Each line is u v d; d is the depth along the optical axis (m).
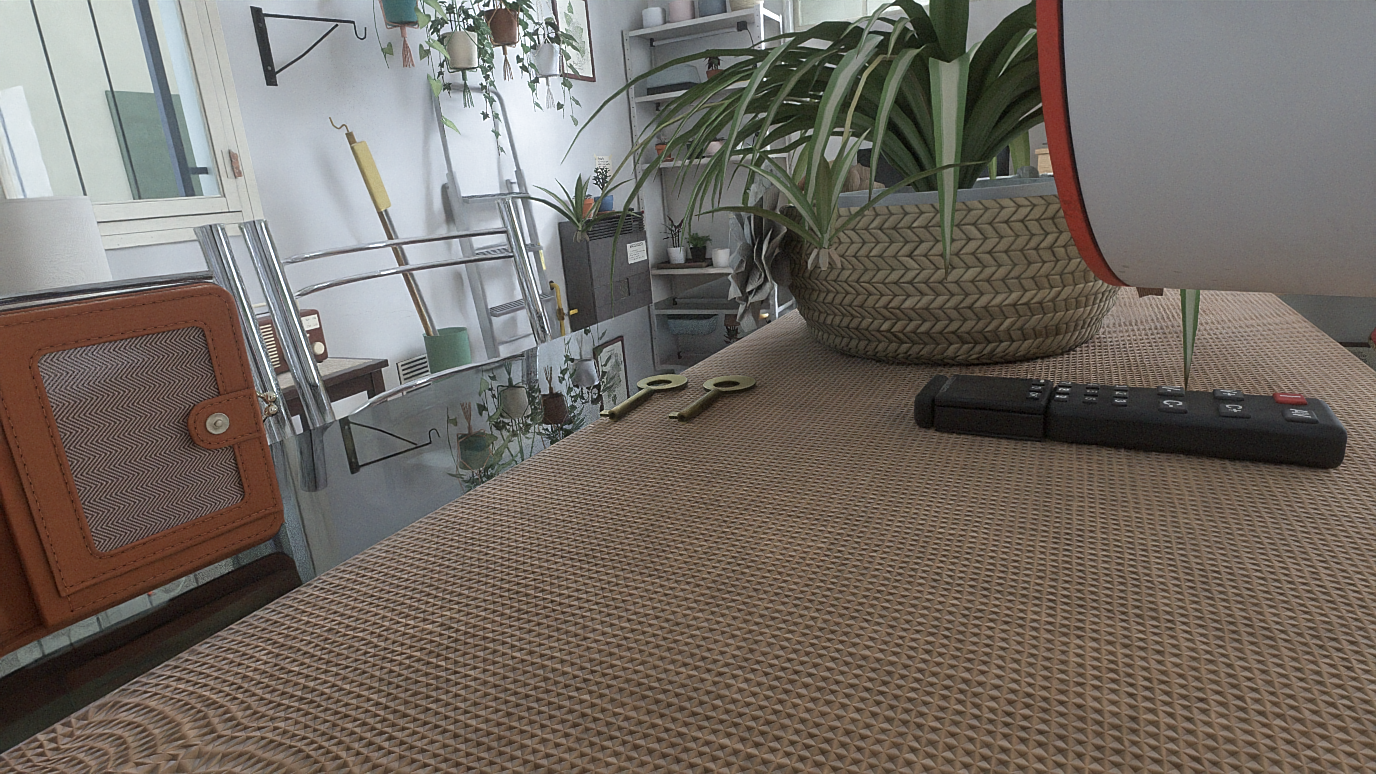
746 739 0.175
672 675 0.200
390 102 2.556
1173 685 0.180
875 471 0.322
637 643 0.215
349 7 2.386
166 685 0.213
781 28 3.875
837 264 0.302
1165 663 0.187
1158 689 0.179
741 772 0.165
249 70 2.092
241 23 2.064
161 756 0.185
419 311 2.564
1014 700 0.180
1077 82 0.106
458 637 0.226
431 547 0.287
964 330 0.451
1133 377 0.421
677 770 0.167
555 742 0.179
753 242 0.528
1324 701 0.170
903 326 0.465
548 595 0.245
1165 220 0.114
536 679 0.203
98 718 0.201
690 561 0.260
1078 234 0.126
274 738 0.188
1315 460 0.284
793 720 0.180
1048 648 0.197
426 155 2.718
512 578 0.258
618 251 3.676
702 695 0.191
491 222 3.060
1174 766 0.156
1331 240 0.103
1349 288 0.115
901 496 0.296
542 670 0.207
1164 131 0.103
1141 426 0.313
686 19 3.839
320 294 2.336
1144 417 0.312
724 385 0.477
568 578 0.255
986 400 0.346
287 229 2.223
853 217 0.295
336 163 2.369
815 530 0.274
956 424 0.356
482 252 2.898
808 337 0.594
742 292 0.516
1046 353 0.468
